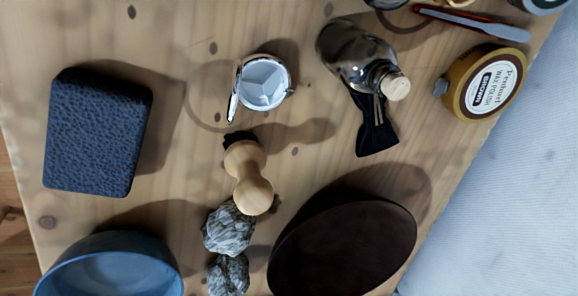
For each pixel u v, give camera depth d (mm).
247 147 265
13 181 1045
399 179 380
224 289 340
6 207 1081
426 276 488
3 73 221
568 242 313
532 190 347
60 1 207
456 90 296
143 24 226
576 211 307
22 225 1142
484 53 284
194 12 229
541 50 344
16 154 254
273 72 257
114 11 217
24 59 220
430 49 293
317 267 413
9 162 1008
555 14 306
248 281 366
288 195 350
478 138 374
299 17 249
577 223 306
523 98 360
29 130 246
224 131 288
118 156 241
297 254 401
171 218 327
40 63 223
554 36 333
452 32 289
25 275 1268
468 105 309
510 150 372
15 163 257
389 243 396
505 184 376
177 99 261
